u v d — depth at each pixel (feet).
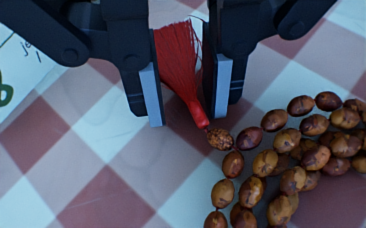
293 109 0.408
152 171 0.462
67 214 0.456
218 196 0.371
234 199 0.420
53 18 0.280
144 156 0.476
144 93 0.388
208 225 0.356
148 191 0.449
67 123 0.534
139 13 0.271
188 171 0.452
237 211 0.384
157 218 0.428
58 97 0.566
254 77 0.502
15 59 0.548
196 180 0.443
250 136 0.396
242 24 0.317
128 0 0.258
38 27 0.284
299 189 0.361
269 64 0.508
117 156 0.485
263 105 0.476
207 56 0.402
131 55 0.327
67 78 0.583
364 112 0.388
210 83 0.409
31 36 0.291
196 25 0.580
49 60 0.595
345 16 0.524
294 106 0.408
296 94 0.474
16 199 0.485
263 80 0.497
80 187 0.473
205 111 0.491
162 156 0.470
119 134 0.503
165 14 0.610
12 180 0.503
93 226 0.440
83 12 0.328
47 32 0.290
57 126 0.536
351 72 0.472
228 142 0.409
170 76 0.464
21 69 0.562
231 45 0.339
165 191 0.444
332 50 0.497
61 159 0.503
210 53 0.376
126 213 0.440
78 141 0.513
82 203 0.460
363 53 0.483
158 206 0.436
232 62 0.365
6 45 0.529
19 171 0.509
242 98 0.489
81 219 0.448
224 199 0.369
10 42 0.532
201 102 0.500
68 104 0.553
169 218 0.425
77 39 0.303
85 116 0.533
